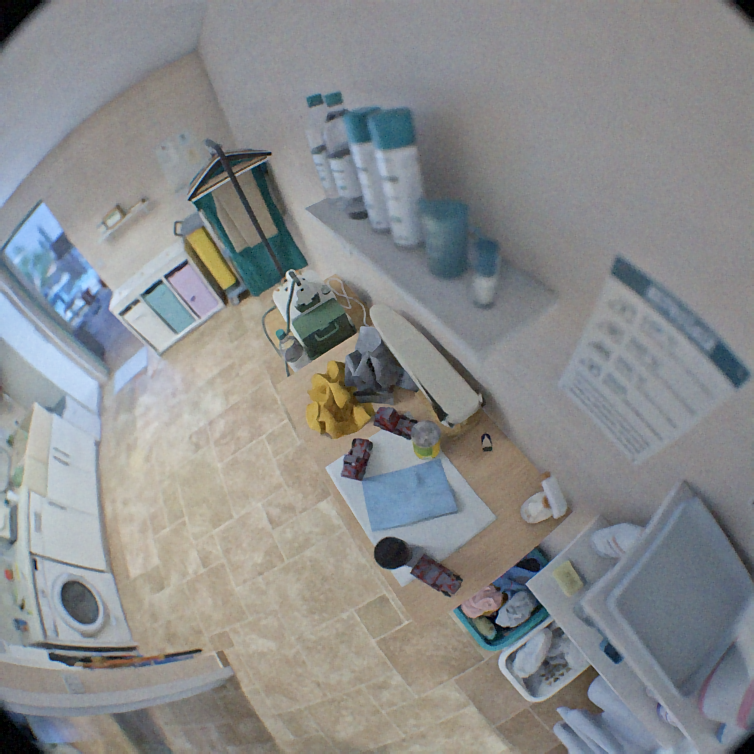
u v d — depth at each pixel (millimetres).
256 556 1555
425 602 634
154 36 559
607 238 273
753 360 157
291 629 1295
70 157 1147
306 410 985
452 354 896
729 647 114
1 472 1081
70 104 589
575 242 319
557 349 471
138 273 2204
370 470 847
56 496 1355
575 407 503
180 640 1249
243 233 1592
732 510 218
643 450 375
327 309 1209
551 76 185
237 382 2290
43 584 786
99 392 2649
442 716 912
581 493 623
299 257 2025
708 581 209
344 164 485
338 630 1274
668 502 300
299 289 1118
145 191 1864
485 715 872
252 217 1147
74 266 3139
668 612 214
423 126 402
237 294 2710
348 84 456
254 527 1656
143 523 1752
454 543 701
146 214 2011
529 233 380
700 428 256
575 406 502
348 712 982
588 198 262
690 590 216
